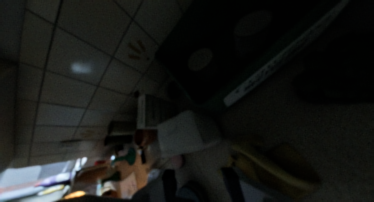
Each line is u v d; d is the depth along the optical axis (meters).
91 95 0.388
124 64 0.366
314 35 0.163
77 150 0.594
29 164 0.482
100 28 0.264
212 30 0.352
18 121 0.320
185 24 0.296
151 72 0.449
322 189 0.153
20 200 0.887
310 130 0.180
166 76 0.511
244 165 0.186
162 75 0.493
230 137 0.268
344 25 0.180
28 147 0.410
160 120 0.317
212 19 0.321
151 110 0.300
